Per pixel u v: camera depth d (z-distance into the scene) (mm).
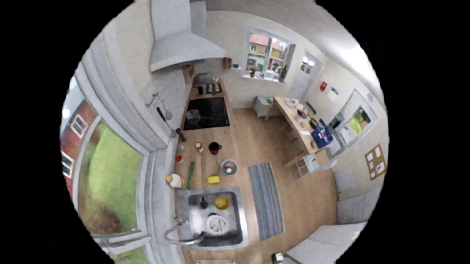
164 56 321
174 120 810
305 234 703
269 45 1126
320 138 956
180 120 973
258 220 1090
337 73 717
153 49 284
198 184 644
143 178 435
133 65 204
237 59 1374
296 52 1032
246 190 626
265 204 1242
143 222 267
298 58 1156
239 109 2498
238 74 1673
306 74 1589
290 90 2024
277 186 1409
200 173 693
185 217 489
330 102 1357
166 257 167
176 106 856
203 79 1448
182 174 678
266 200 1280
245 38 973
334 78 902
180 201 556
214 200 718
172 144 722
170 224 379
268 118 2350
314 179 1384
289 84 1854
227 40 1017
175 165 716
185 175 676
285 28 608
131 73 213
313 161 1179
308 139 1103
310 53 912
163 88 563
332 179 1269
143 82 325
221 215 626
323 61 911
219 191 620
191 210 563
